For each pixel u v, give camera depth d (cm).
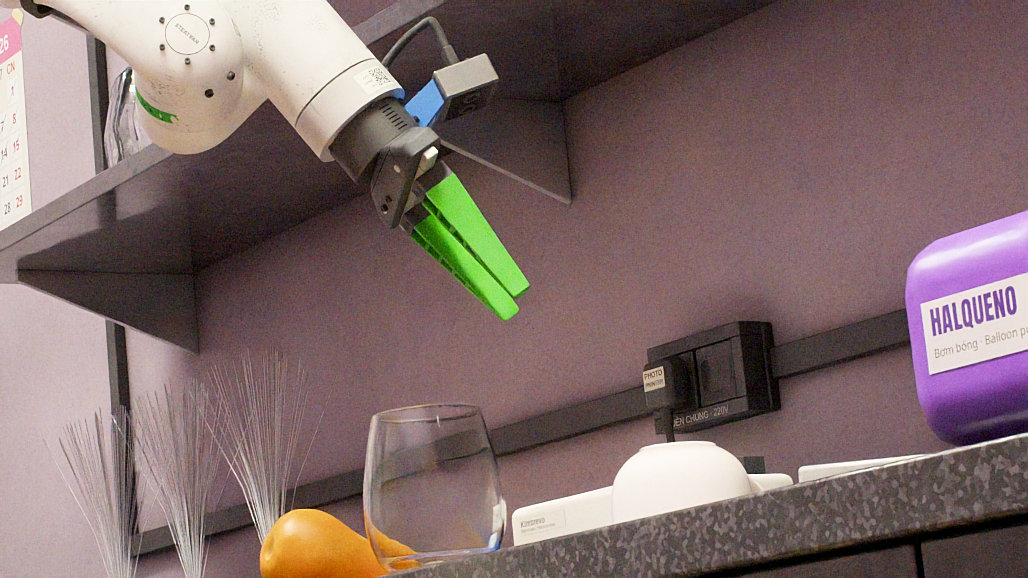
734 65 202.5
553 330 222.6
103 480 298.8
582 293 219.1
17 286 321.3
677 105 208.6
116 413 270.6
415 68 206.9
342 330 253.2
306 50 173.8
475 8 192.1
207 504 258.6
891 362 186.5
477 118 216.8
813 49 194.6
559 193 220.0
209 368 276.9
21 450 319.1
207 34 168.2
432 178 171.5
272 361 245.0
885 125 187.6
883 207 187.6
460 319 235.2
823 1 193.8
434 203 171.1
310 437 258.1
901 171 186.1
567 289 221.0
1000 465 113.3
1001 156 177.6
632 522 136.0
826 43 193.4
